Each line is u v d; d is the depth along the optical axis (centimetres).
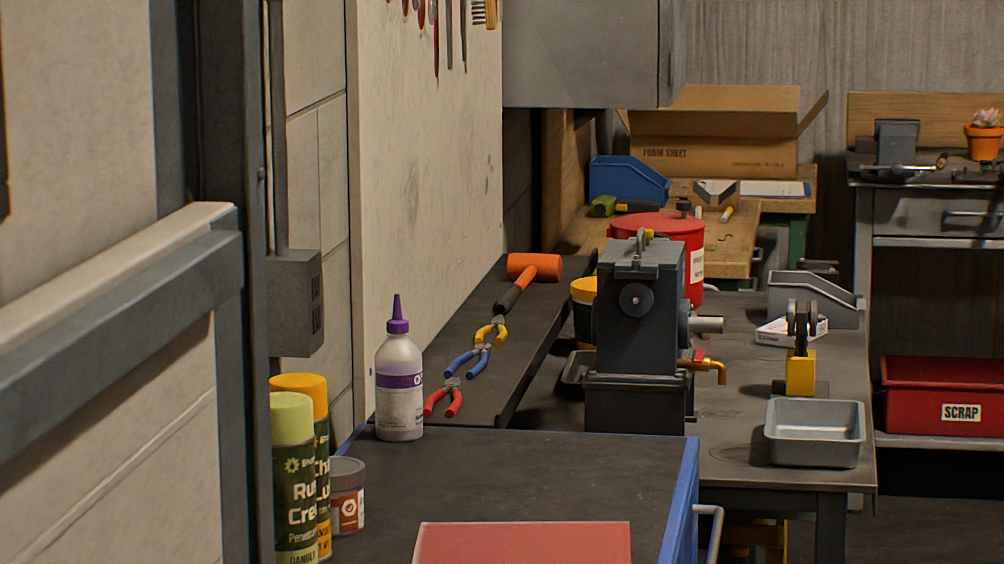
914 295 608.4
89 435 144.0
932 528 524.4
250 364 186.3
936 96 571.8
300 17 245.0
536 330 330.6
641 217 375.6
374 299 281.6
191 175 183.4
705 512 251.2
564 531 226.2
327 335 263.0
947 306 607.5
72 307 140.0
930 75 593.9
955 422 535.3
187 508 167.1
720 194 517.7
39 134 145.4
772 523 408.2
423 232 315.0
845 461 275.5
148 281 150.1
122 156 162.8
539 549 220.4
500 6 377.2
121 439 150.7
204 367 170.7
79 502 142.3
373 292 280.8
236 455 180.3
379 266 284.2
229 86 181.0
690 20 601.6
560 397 313.6
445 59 329.2
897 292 609.1
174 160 175.5
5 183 139.1
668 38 381.8
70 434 140.3
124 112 163.0
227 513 178.1
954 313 607.7
